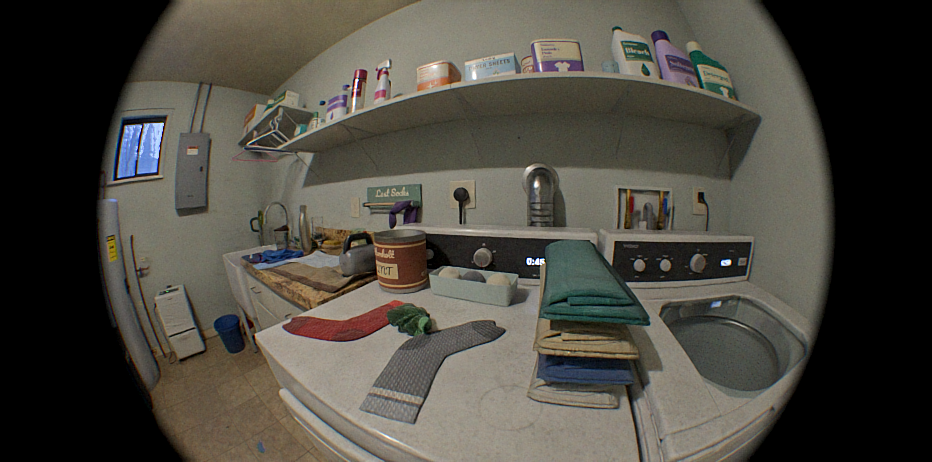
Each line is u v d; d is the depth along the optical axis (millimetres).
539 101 711
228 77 974
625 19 594
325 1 734
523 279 671
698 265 441
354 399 229
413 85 1006
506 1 781
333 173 1258
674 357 231
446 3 887
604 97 597
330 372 274
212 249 1217
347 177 1213
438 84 700
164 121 502
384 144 1096
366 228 1193
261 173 1728
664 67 448
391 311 439
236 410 522
